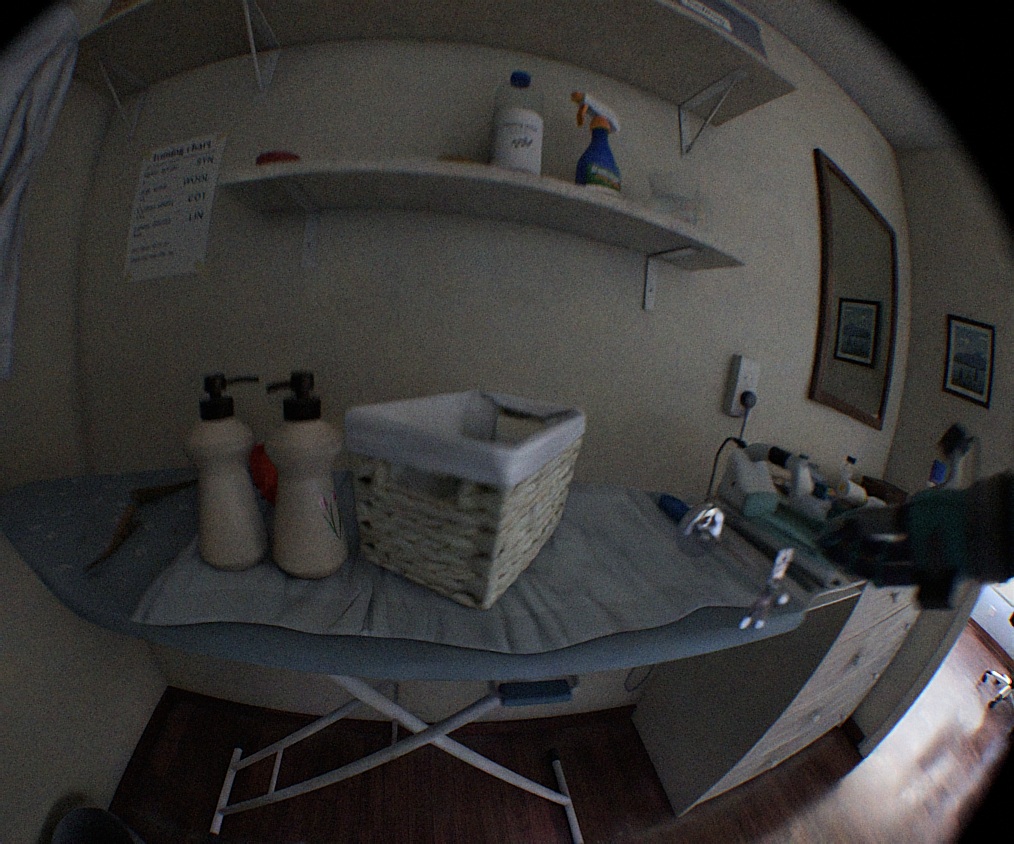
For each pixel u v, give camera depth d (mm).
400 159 369
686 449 730
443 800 813
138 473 498
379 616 292
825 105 316
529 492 303
